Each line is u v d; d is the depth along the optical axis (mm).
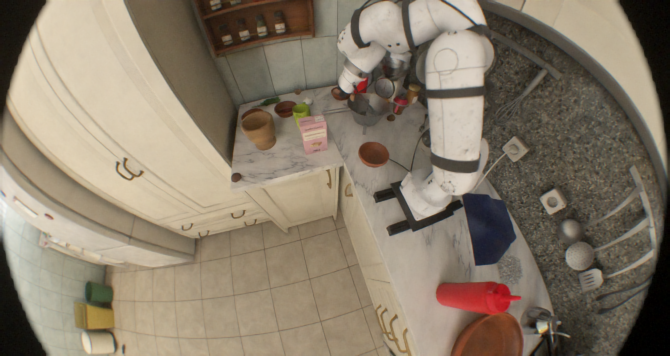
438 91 180
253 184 584
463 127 182
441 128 208
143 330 733
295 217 1097
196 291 1037
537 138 348
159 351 671
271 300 1060
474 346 273
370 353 855
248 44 580
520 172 436
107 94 234
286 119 784
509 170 481
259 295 1074
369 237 684
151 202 661
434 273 412
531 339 229
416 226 458
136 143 399
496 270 392
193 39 440
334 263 1222
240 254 1241
